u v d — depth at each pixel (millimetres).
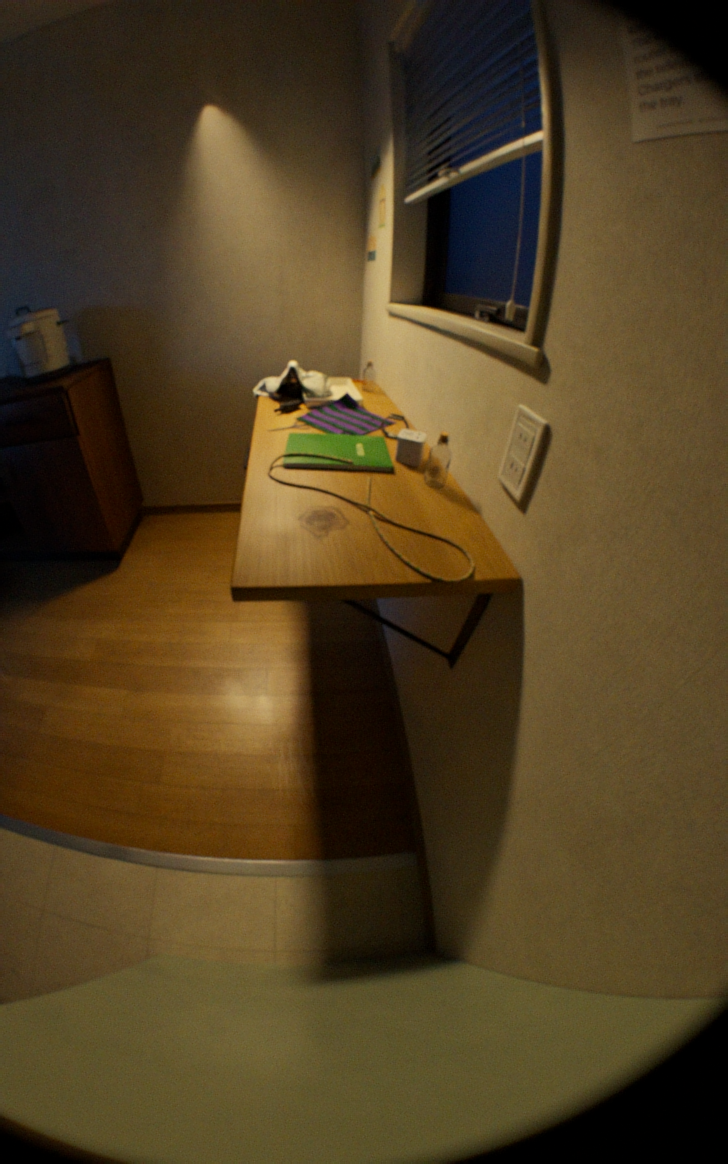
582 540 326
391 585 452
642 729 215
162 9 383
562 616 359
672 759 172
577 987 141
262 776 913
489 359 482
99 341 1336
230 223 1055
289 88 684
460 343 568
